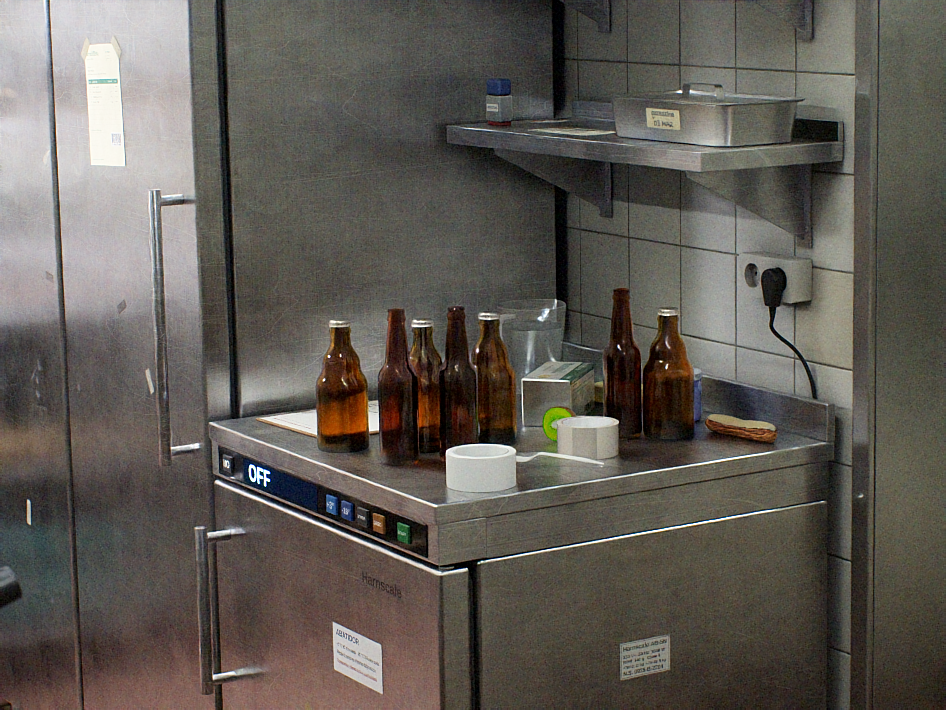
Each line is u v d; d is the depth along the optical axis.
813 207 3.695
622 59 4.088
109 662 4.421
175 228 3.966
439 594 3.340
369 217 4.058
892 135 3.564
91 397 4.360
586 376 3.906
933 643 3.747
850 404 3.669
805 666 3.710
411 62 4.061
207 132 3.879
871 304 3.587
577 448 3.585
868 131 3.546
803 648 3.703
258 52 3.908
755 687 3.662
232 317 3.964
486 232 4.185
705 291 3.955
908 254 3.612
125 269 4.164
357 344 4.079
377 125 4.042
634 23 4.048
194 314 3.938
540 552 3.418
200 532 3.875
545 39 4.196
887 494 3.654
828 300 3.688
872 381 3.608
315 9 3.952
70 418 4.460
